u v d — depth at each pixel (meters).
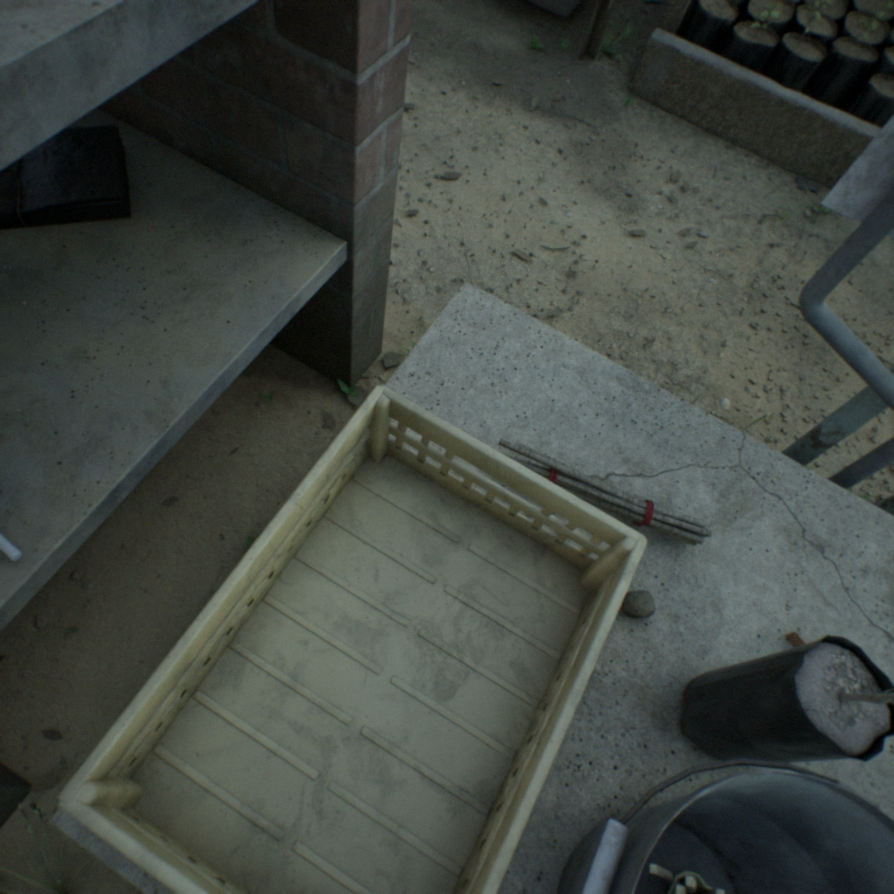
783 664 0.500
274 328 0.805
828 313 0.724
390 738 0.592
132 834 0.437
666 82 1.690
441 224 1.416
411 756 0.586
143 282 0.788
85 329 0.745
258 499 1.062
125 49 0.349
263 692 0.595
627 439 0.792
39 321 0.742
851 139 1.574
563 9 1.862
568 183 1.543
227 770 0.562
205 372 0.740
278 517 0.546
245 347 0.765
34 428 0.680
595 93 1.732
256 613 0.627
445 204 1.447
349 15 0.611
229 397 1.142
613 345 1.327
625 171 1.594
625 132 1.668
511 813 0.479
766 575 0.731
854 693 0.467
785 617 0.709
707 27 1.629
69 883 0.797
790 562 0.743
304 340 1.131
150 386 0.722
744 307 1.431
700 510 0.759
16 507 0.639
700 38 1.655
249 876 0.528
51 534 0.631
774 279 1.481
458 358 0.813
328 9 0.617
